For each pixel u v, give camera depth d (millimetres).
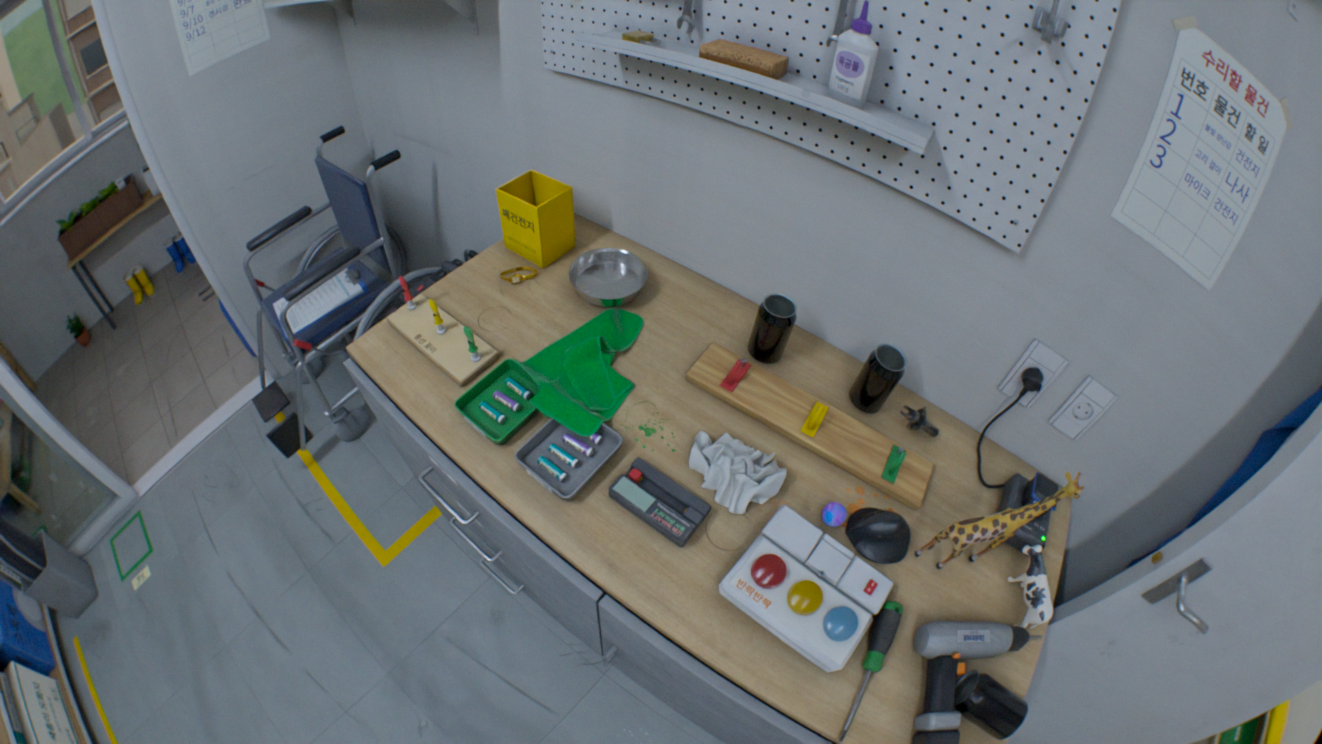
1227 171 236
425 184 1586
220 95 1143
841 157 649
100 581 1131
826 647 504
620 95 870
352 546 1423
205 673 1032
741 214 864
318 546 1409
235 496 1495
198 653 1072
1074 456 615
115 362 1906
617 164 986
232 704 986
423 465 927
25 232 1447
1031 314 578
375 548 1425
